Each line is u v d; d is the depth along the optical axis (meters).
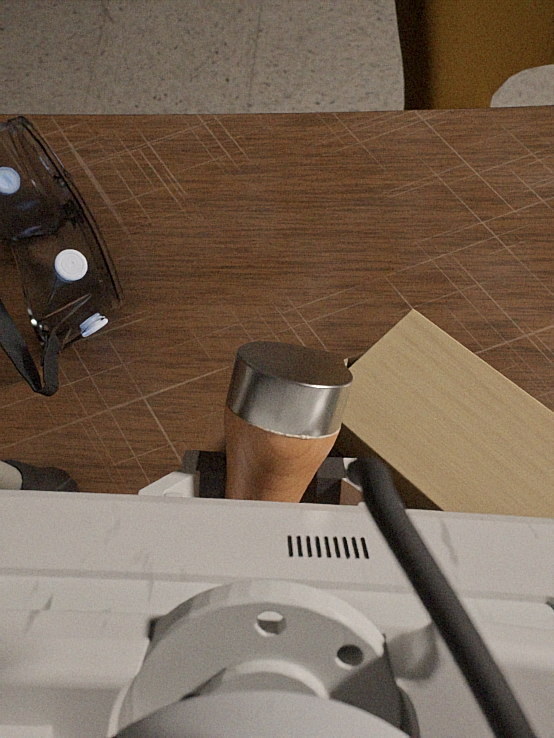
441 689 0.179
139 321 0.440
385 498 0.122
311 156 0.481
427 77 0.759
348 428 0.358
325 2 1.621
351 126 0.488
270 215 0.464
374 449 0.352
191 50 1.600
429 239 0.445
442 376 0.364
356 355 0.417
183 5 1.659
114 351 0.433
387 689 0.189
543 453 0.343
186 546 0.221
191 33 1.621
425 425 0.354
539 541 0.233
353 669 0.188
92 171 0.493
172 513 0.235
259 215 0.465
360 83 1.516
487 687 0.111
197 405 0.413
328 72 1.537
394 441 0.353
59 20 1.674
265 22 1.614
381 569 0.216
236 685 0.186
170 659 0.187
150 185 0.483
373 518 0.122
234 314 0.436
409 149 0.475
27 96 1.586
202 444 0.403
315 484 0.284
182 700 0.149
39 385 0.389
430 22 0.718
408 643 0.187
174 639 0.185
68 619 0.193
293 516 0.236
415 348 0.372
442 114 0.485
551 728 0.182
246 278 0.446
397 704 0.191
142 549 0.219
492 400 0.357
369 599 0.209
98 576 0.211
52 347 0.390
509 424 0.351
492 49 0.743
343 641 0.185
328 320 0.428
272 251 0.453
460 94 0.775
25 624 0.190
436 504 0.338
